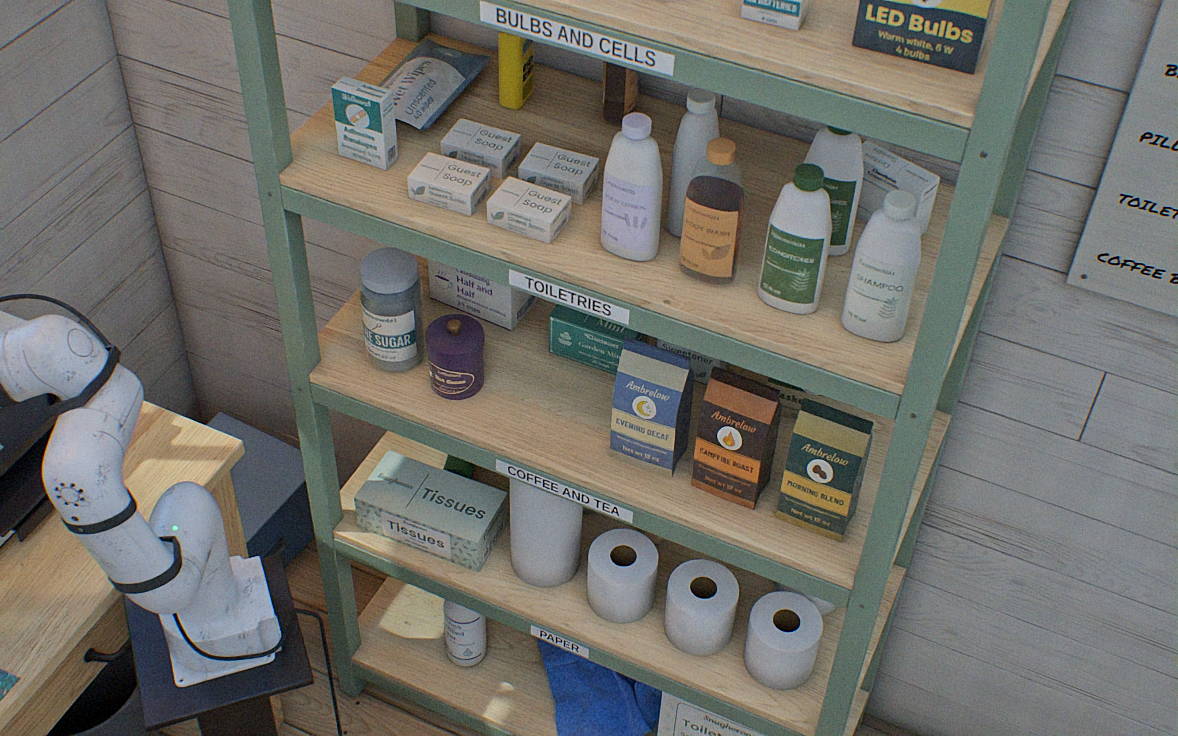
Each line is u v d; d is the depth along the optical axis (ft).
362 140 6.031
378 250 6.675
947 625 7.985
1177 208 5.694
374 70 6.632
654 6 4.832
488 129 6.132
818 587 6.181
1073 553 7.218
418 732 8.649
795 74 4.612
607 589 7.147
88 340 5.036
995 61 4.266
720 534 6.258
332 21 7.154
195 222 8.692
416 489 7.594
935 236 5.882
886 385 5.283
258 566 6.177
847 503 6.037
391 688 8.525
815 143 5.486
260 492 9.118
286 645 6.184
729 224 5.385
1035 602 7.561
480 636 8.338
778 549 6.189
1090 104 5.650
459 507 7.515
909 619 8.095
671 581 7.110
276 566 6.486
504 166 6.036
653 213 5.541
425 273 7.420
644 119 5.345
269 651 6.057
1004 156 4.464
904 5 4.522
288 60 7.463
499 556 7.602
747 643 7.057
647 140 5.364
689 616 6.984
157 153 8.430
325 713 8.723
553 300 5.775
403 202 5.932
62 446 4.898
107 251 8.499
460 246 5.825
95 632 6.391
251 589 6.089
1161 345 6.210
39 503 6.479
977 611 7.803
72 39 7.645
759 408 6.006
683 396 6.238
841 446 5.905
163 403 9.569
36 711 6.162
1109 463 6.749
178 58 7.827
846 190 5.534
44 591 6.309
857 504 6.386
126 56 8.021
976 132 4.444
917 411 5.283
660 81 6.500
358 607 9.292
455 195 5.834
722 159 5.218
